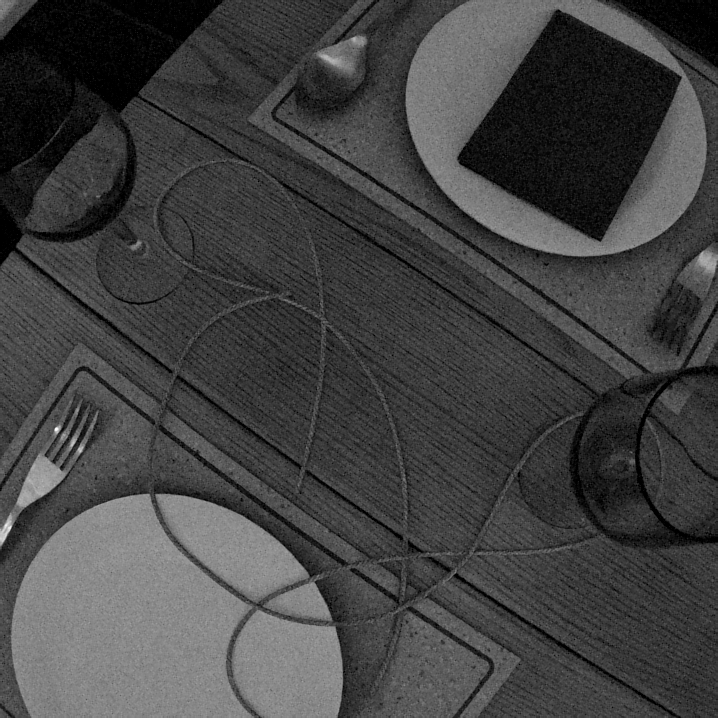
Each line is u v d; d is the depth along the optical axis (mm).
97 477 429
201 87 479
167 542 408
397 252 452
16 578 419
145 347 447
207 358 444
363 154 459
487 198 433
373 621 396
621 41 454
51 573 402
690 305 433
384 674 403
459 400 434
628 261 441
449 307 444
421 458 429
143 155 471
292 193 461
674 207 427
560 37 445
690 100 440
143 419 435
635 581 410
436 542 420
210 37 486
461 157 432
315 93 465
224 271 453
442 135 443
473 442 429
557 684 401
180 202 463
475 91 455
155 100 479
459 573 416
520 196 430
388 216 456
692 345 430
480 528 420
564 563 414
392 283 448
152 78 482
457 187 433
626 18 452
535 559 416
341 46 463
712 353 433
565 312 437
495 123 435
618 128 428
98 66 1225
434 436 431
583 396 431
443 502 424
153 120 475
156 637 401
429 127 442
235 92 477
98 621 404
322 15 486
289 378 440
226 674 396
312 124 465
